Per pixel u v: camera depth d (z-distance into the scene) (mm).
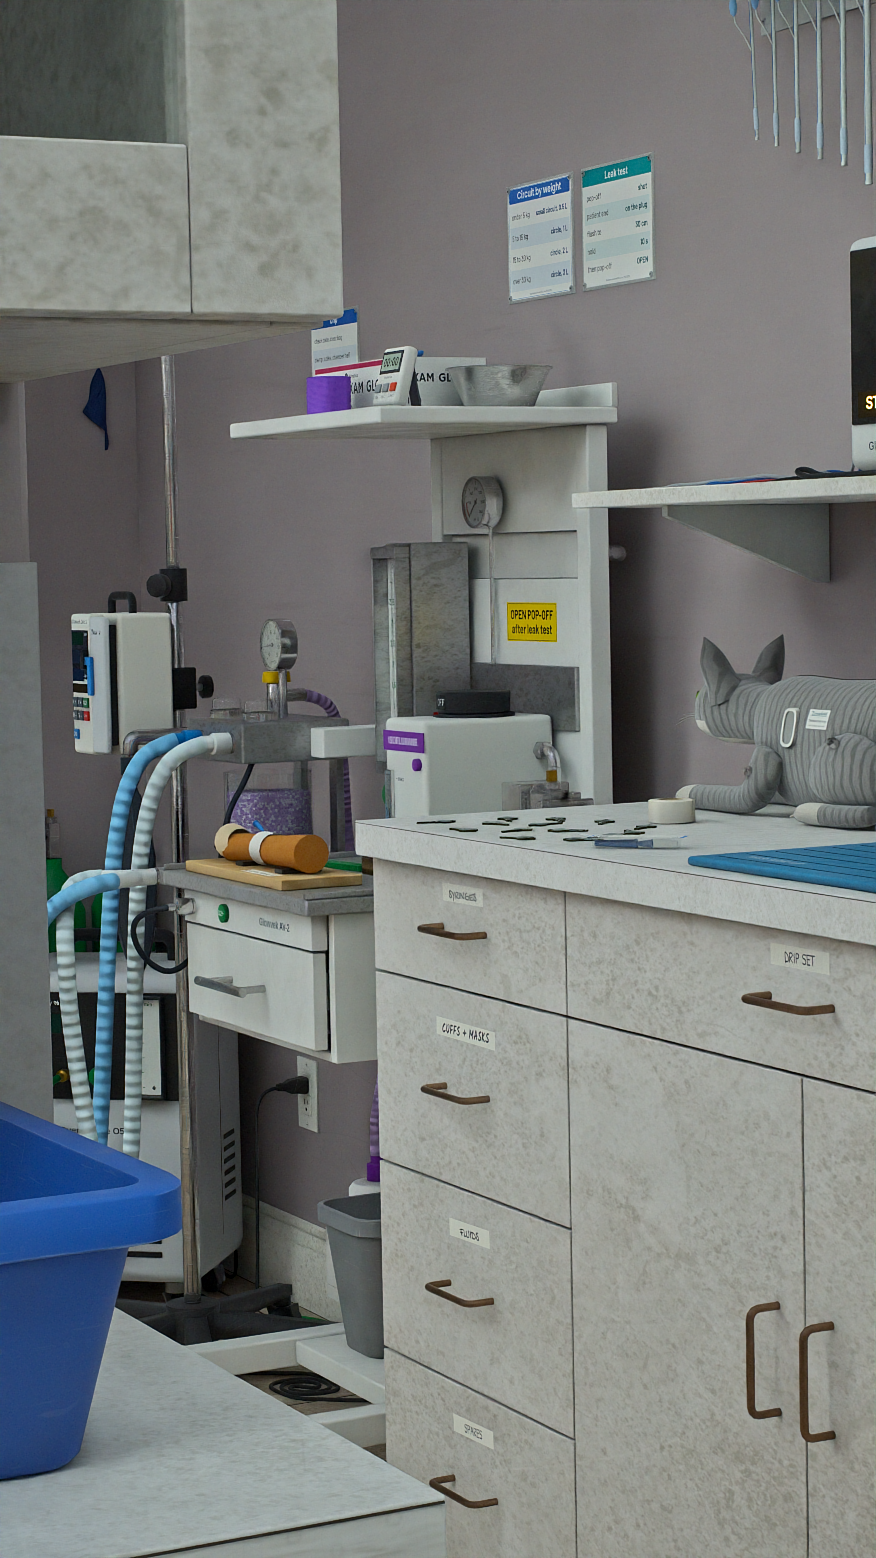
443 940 3227
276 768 4879
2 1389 912
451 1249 3247
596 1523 2997
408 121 4356
